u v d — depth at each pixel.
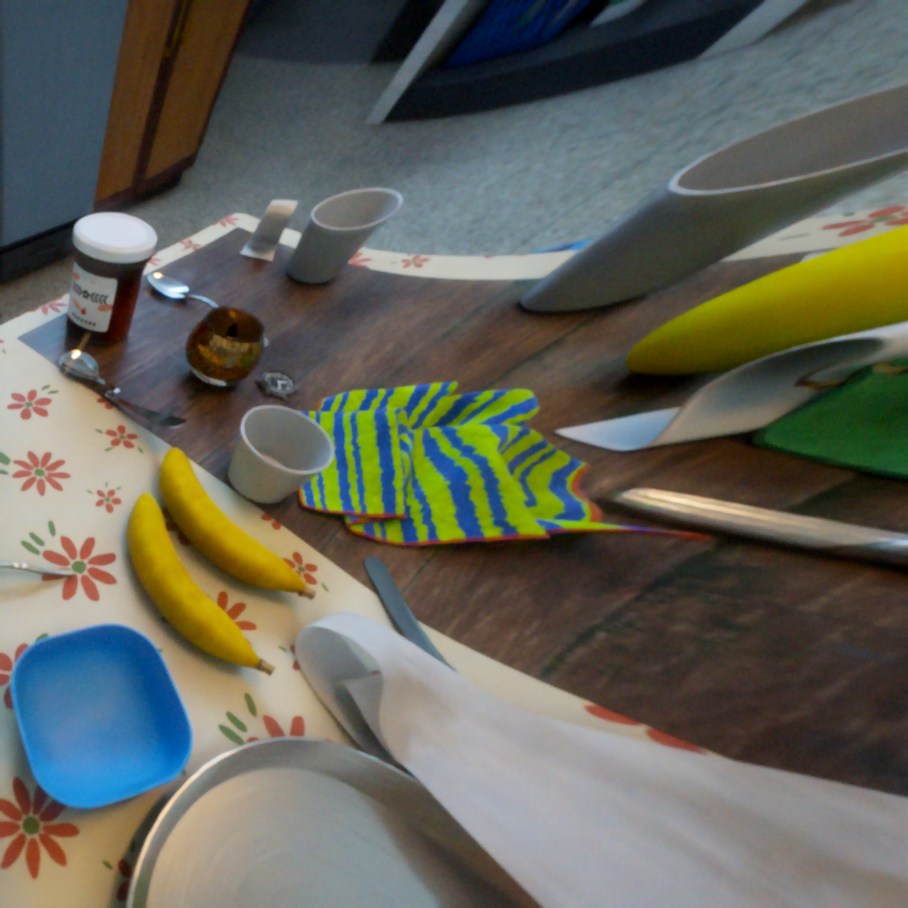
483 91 2.632
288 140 2.824
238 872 0.270
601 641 0.366
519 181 2.331
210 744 0.309
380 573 0.384
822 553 0.408
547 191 2.263
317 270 0.617
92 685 0.322
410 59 2.692
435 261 0.644
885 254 0.460
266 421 0.419
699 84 2.410
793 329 0.466
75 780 0.288
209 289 0.619
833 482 0.438
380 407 0.464
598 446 0.463
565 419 0.484
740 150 0.552
